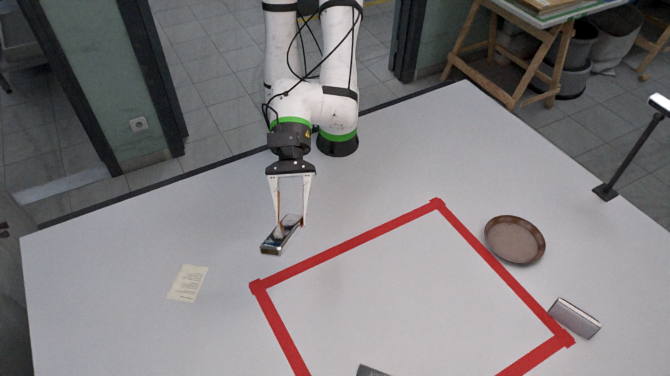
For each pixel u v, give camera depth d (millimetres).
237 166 1509
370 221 1355
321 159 1538
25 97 2997
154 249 1276
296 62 1365
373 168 1511
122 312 1143
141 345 1085
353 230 1331
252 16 3818
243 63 3316
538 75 2937
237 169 1499
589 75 3270
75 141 2705
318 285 1204
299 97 1077
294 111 1059
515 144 1604
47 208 2346
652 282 1224
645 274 1241
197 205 1389
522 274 1236
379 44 3530
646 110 2992
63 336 1097
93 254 1261
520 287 1207
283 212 1375
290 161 1047
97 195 2412
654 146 2746
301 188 1444
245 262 1250
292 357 1069
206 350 1079
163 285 1197
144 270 1228
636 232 1341
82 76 2059
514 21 2610
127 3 1935
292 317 1140
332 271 1234
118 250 1272
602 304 1176
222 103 2982
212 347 1084
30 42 2972
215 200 1404
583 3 2398
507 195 1436
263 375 1040
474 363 1066
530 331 1123
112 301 1163
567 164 1537
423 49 3031
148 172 2535
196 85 3119
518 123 1686
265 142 2722
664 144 2759
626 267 1256
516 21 2599
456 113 1722
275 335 1106
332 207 1391
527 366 1063
